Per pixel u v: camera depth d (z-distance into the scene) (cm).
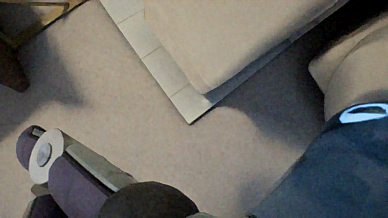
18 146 5.8
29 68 30.2
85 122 31.1
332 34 44.9
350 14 48.5
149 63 33.7
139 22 34.5
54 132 5.2
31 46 30.8
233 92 36.8
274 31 8.2
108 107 32.2
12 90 29.0
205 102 34.4
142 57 33.6
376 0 37.8
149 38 34.4
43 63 30.9
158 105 33.9
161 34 27.9
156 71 33.7
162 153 32.7
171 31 16.6
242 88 37.3
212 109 35.5
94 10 34.3
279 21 7.6
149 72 34.5
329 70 32.7
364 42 21.5
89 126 31.1
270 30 8.3
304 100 39.7
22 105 29.1
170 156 32.9
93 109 31.7
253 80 38.0
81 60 32.5
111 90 32.7
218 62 13.6
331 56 31.0
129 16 34.3
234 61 12.1
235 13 9.4
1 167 26.6
